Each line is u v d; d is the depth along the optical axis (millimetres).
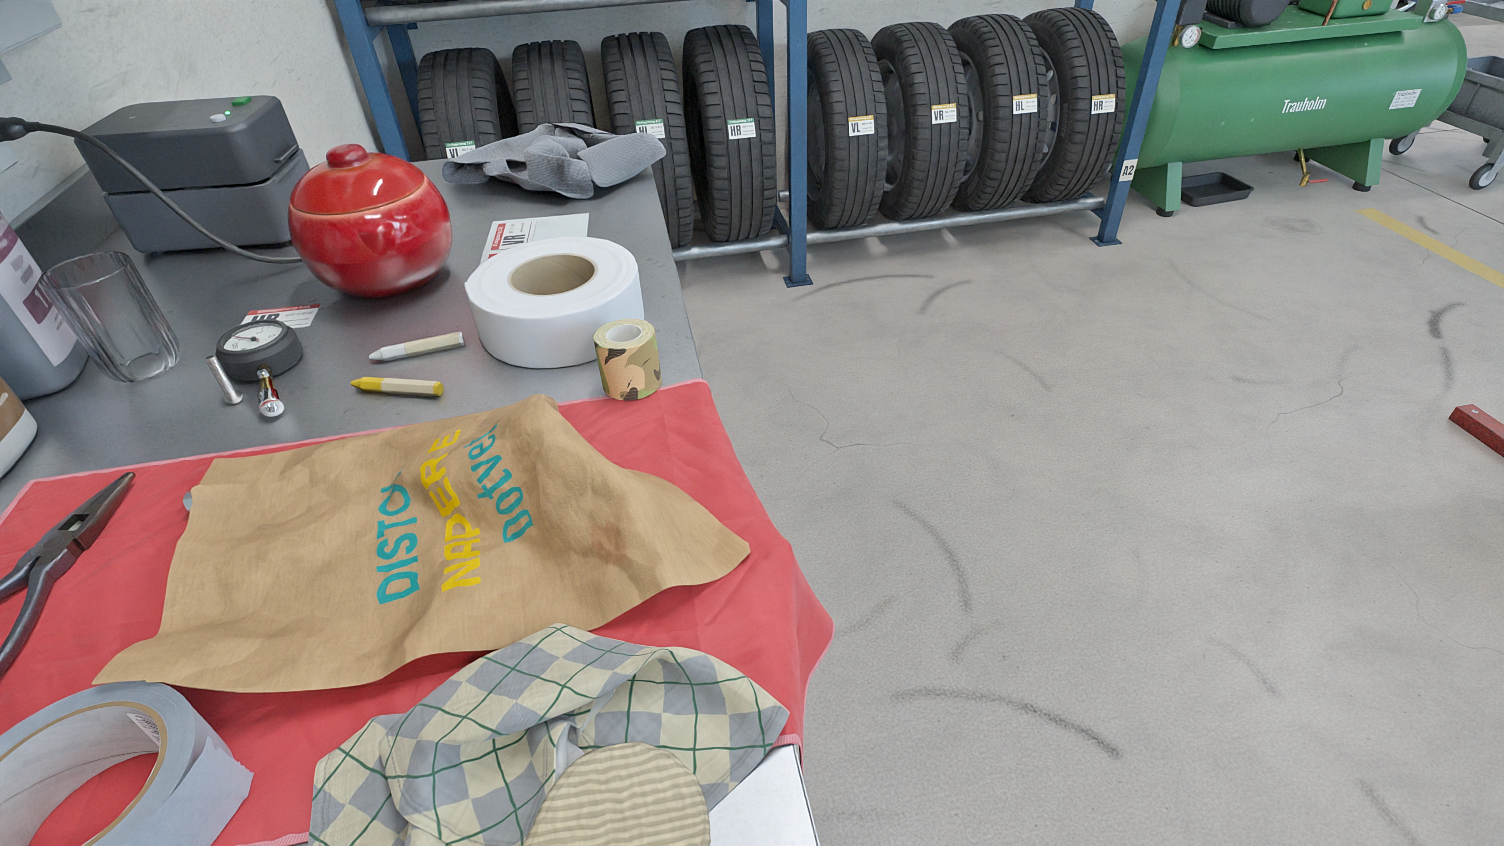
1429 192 3003
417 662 465
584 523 499
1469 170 3148
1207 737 1351
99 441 642
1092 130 2421
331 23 1936
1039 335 2335
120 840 345
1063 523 1748
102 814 401
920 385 2163
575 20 2547
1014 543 1707
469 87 2126
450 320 771
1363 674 1434
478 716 396
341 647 463
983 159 2470
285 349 703
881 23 2739
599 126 2767
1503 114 2883
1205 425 1990
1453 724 1354
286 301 812
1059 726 1376
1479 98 2953
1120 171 2603
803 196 2433
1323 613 1539
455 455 553
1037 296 2509
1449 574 1602
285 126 914
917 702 1422
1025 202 2792
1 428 608
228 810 393
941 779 1311
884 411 2080
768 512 1806
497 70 2312
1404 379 2108
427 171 1083
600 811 379
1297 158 3278
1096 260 2679
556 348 687
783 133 2912
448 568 504
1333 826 1231
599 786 389
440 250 801
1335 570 1620
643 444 613
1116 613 1556
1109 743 1349
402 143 2115
